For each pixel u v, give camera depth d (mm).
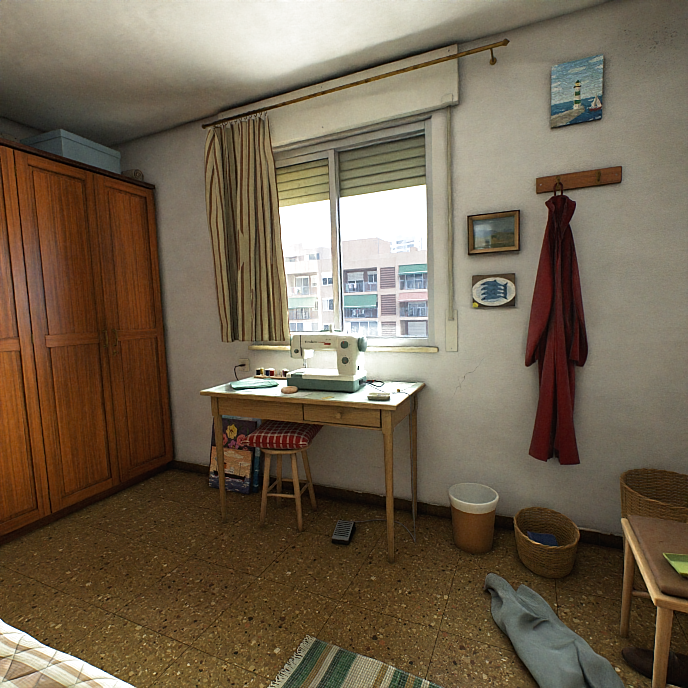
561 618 1488
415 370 2221
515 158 1917
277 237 2309
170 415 3033
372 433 2365
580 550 1892
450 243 2060
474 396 2105
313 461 2552
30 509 2154
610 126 1752
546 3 1709
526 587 1581
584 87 1756
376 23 1802
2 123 2520
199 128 2661
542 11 1756
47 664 730
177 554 1967
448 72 1954
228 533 2141
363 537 2064
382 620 1510
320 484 2542
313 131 2275
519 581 1696
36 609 1618
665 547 1166
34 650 761
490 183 1973
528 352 1878
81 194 2383
